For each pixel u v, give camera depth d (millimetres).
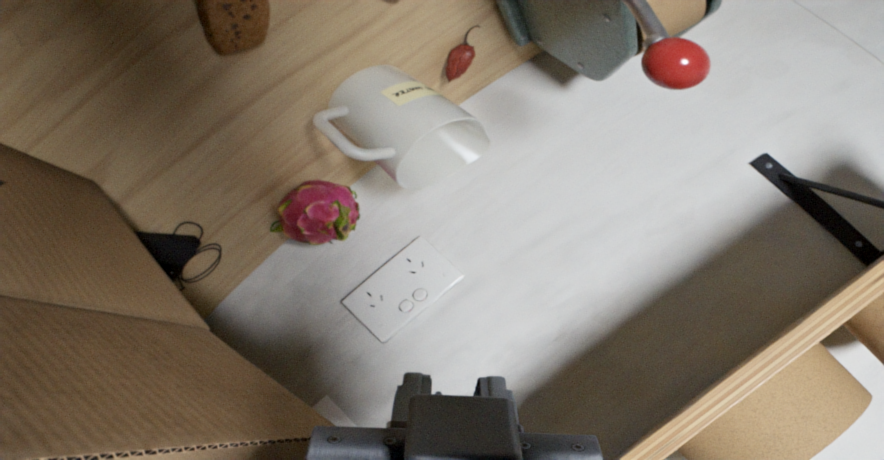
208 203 497
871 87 601
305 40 390
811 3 594
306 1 352
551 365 651
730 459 473
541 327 648
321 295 659
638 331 643
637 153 626
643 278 638
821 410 450
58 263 258
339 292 658
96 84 304
